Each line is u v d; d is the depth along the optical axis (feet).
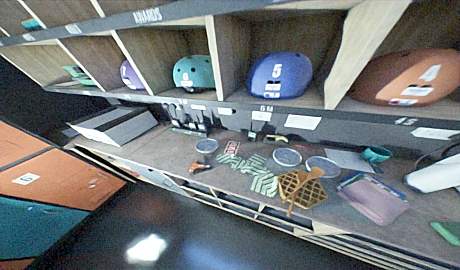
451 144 1.792
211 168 2.202
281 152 2.302
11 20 1.592
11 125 2.340
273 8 0.892
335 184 1.832
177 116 3.441
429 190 1.592
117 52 1.894
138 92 1.758
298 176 1.840
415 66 0.843
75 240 3.539
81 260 3.188
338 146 2.461
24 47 2.194
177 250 3.240
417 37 1.168
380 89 0.969
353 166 2.066
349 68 0.804
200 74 1.373
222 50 1.023
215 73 1.098
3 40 1.703
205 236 3.445
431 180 1.521
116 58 1.901
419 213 1.485
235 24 1.112
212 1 0.740
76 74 2.070
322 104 1.105
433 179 1.505
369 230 1.382
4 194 2.455
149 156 2.539
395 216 1.453
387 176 1.891
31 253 2.933
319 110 1.034
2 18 1.541
